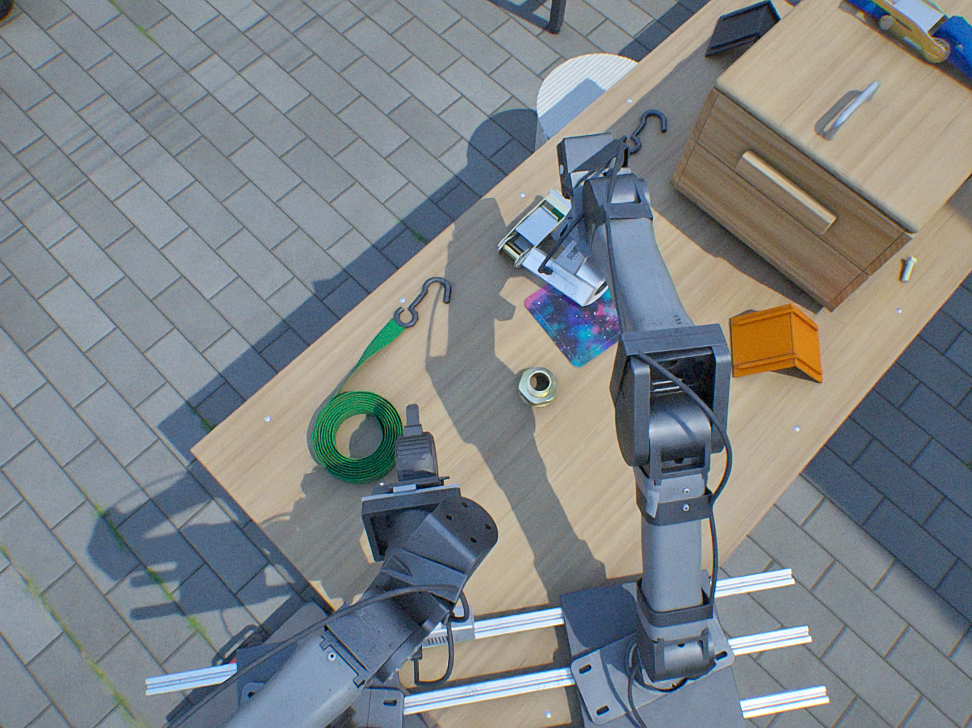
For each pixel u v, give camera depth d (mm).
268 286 1937
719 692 906
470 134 2111
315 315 1913
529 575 972
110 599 1670
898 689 1644
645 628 787
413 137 2103
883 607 1702
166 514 1735
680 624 767
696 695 904
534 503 1004
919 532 1761
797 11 978
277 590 1684
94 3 2238
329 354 1069
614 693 893
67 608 1661
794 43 960
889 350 1091
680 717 895
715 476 1022
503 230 1144
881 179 893
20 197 2009
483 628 933
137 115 2107
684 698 902
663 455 691
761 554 1736
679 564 744
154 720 1590
